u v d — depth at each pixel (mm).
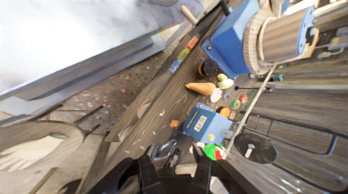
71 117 751
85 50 281
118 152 255
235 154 2084
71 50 267
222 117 303
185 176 80
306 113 1697
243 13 268
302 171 1393
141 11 336
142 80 982
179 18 416
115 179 74
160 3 354
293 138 1645
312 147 1452
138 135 275
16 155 362
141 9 335
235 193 74
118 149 268
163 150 336
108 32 301
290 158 1536
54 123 411
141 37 364
